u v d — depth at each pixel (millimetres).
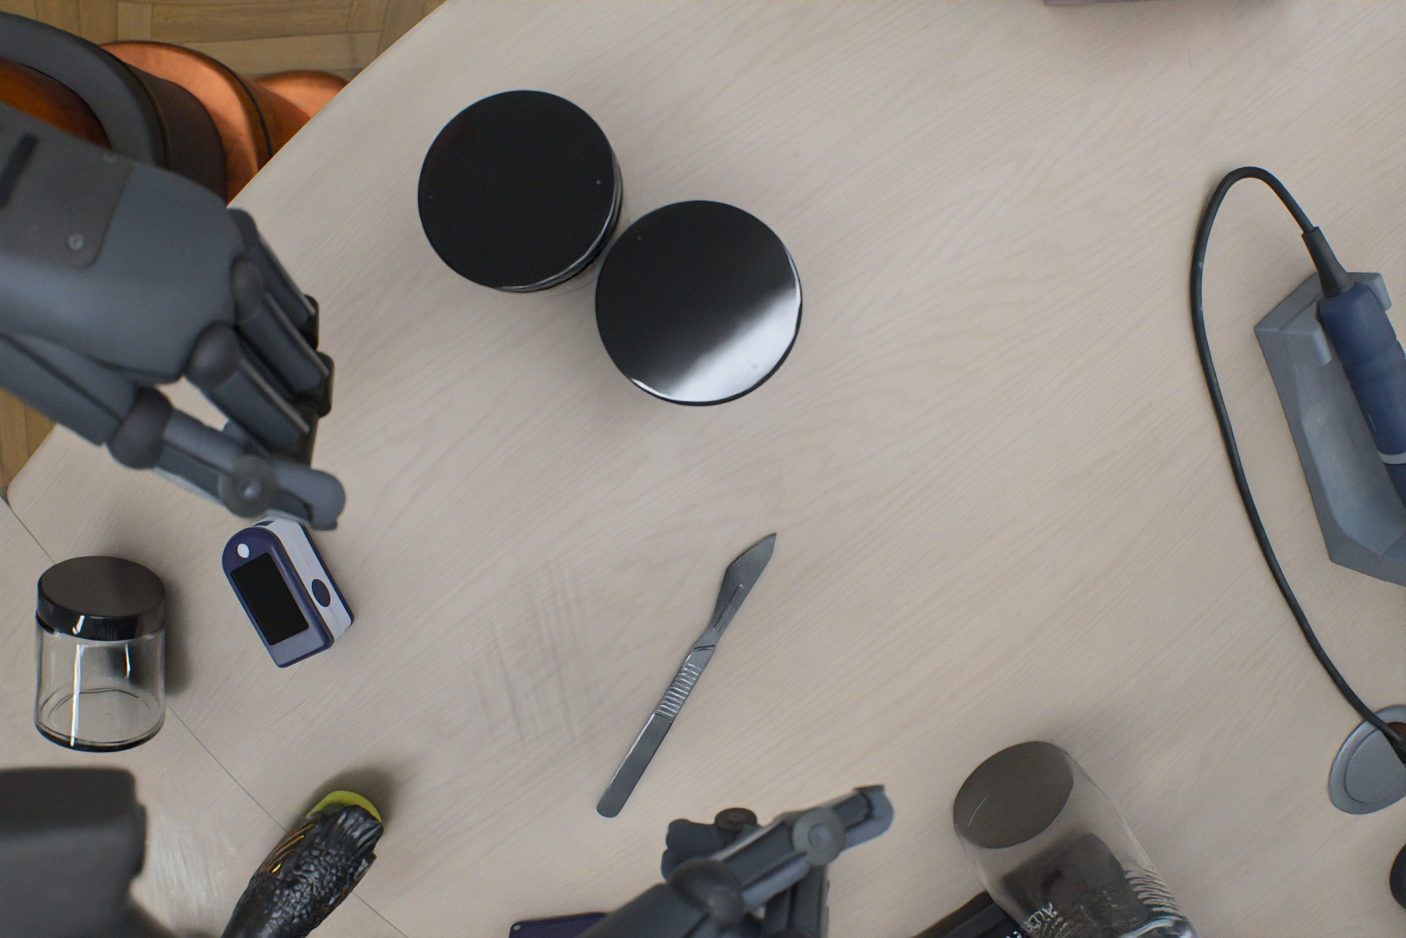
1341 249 301
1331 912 390
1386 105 288
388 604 305
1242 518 324
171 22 1049
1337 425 305
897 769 335
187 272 130
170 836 324
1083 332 301
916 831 344
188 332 130
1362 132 290
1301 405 299
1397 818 378
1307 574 334
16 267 104
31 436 1173
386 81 265
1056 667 331
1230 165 290
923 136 282
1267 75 283
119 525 290
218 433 147
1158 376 307
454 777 323
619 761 325
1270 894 382
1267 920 387
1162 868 366
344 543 299
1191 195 292
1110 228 294
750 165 281
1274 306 305
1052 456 311
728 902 149
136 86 532
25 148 108
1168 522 321
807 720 327
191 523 293
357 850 288
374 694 313
